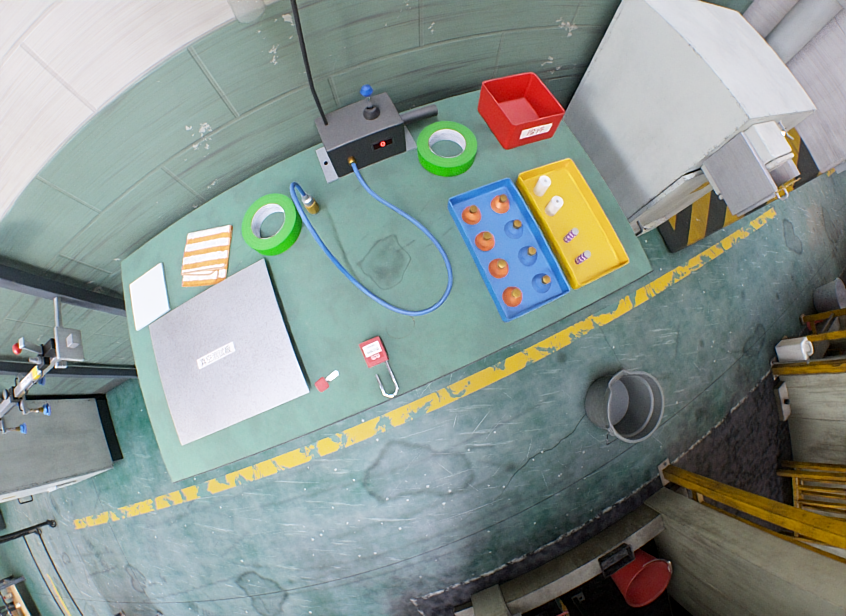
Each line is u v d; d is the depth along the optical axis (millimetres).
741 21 467
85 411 1137
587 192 634
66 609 954
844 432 925
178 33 282
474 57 616
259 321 578
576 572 1141
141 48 262
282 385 561
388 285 616
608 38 586
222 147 553
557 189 654
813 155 566
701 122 494
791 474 1223
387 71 575
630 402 1401
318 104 499
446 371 594
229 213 634
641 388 1299
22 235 335
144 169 469
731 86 390
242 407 551
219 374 559
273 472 1336
